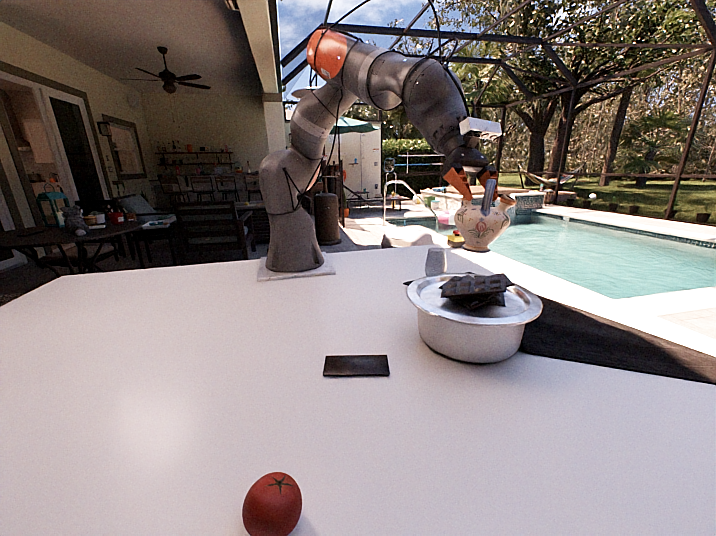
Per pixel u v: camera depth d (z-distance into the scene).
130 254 4.518
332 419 0.504
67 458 0.448
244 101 8.573
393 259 1.352
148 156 8.184
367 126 8.300
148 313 0.892
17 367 0.659
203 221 3.636
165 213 4.405
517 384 0.575
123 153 7.824
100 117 6.198
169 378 0.613
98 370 0.643
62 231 2.523
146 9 3.901
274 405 0.537
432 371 0.616
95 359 0.680
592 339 0.693
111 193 6.303
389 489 0.394
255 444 0.462
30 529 0.361
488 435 0.469
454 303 0.674
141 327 0.814
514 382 0.581
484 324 0.559
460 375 0.602
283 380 0.599
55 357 0.691
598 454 0.436
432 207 8.436
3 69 4.109
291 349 0.700
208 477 0.415
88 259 3.039
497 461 0.428
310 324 0.809
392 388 0.571
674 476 0.405
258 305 0.928
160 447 0.461
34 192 7.661
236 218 3.672
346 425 0.492
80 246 2.416
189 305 0.938
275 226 1.164
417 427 0.486
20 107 7.600
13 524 0.367
